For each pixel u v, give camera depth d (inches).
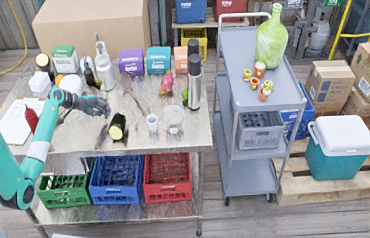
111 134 52.66
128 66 65.00
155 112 58.62
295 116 93.85
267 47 63.35
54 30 81.70
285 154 69.07
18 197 38.19
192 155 83.01
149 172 78.37
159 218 70.27
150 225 79.37
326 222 78.99
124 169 80.11
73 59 66.28
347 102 89.91
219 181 88.61
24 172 40.81
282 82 65.08
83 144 53.24
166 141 53.42
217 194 85.50
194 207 72.07
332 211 81.20
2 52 139.27
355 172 79.06
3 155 34.74
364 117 85.67
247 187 79.80
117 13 82.93
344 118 78.03
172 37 140.19
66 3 88.17
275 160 86.12
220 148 89.21
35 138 43.24
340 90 85.38
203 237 76.88
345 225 78.33
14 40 137.10
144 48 88.12
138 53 66.86
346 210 81.29
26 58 135.45
